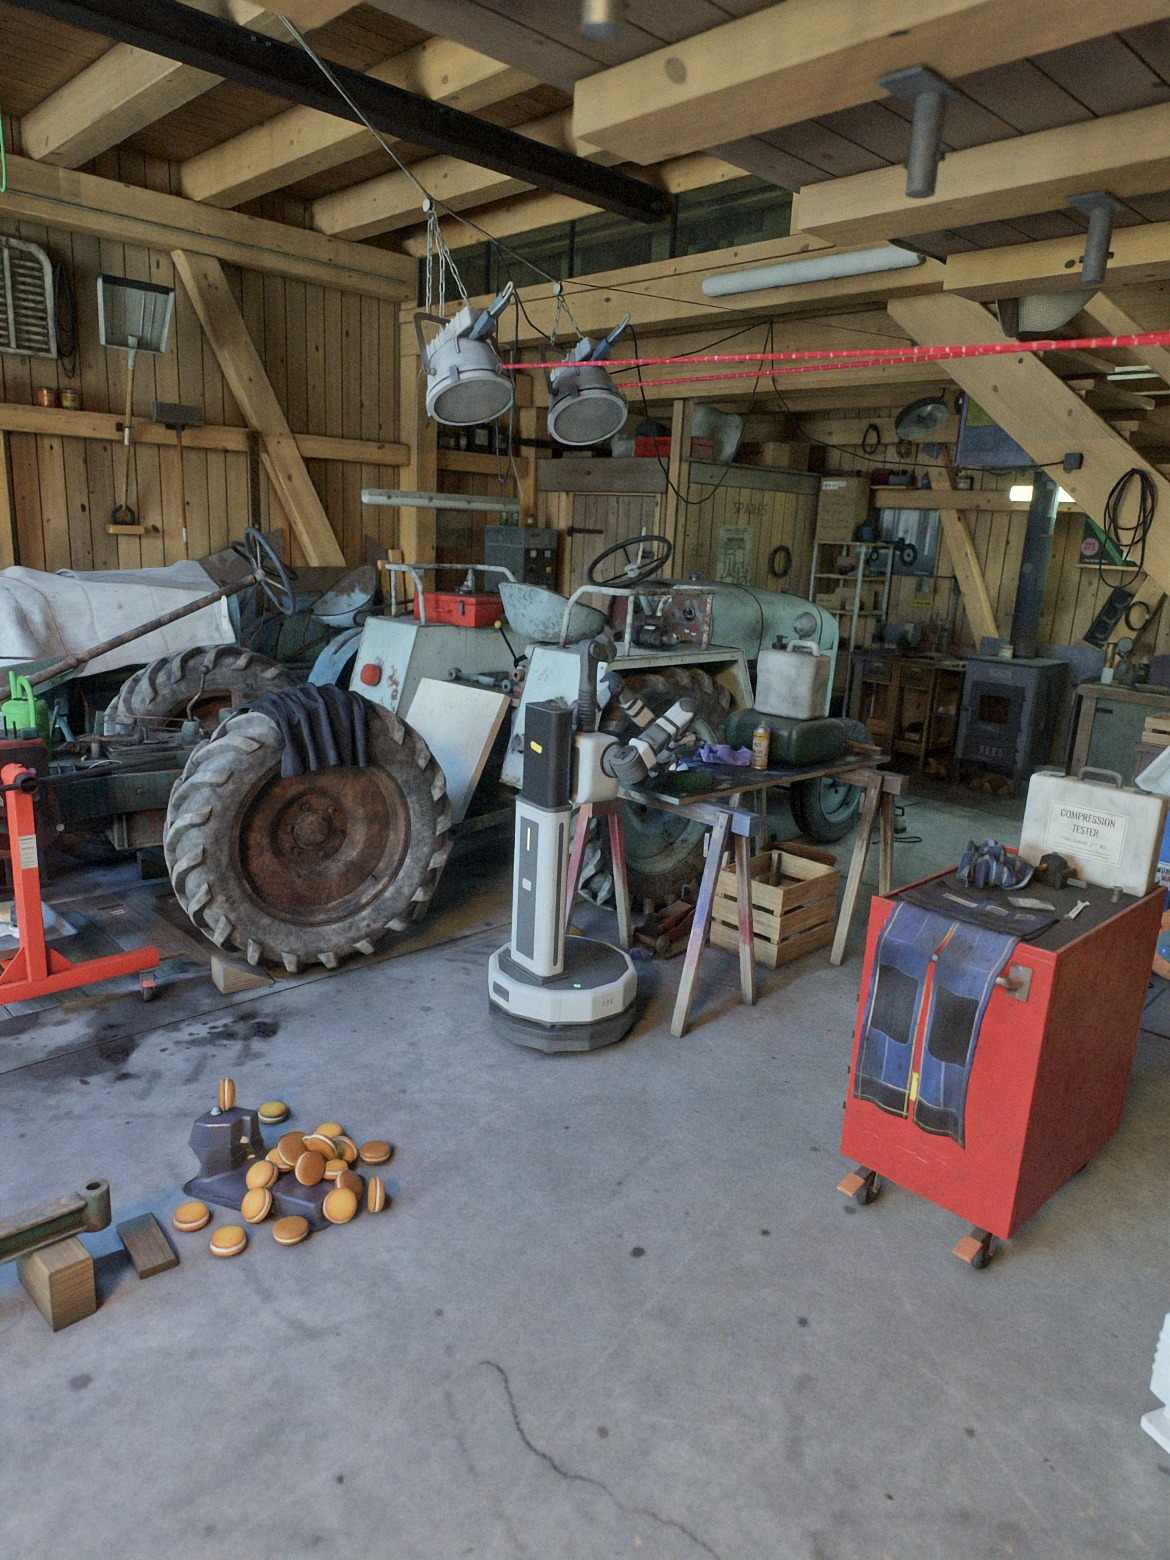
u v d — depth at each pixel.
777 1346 2.267
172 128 5.606
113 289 5.729
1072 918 2.512
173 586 5.422
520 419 8.295
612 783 3.386
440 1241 2.543
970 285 2.922
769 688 4.264
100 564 6.335
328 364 7.087
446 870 5.224
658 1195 2.760
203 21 3.798
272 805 3.780
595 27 1.194
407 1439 1.993
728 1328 2.311
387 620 5.189
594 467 7.827
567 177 5.094
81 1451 1.933
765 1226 2.658
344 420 7.256
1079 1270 2.554
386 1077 3.272
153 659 5.350
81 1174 2.727
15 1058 3.275
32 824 3.300
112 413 6.202
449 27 1.742
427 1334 2.251
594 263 7.701
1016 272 2.827
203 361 6.505
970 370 4.701
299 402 7.000
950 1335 2.323
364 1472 1.920
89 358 6.052
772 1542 1.825
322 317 6.985
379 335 7.306
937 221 2.347
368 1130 2.986
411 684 5.056
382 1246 2.515
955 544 8.014
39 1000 3.662
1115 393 4.569
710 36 1.701
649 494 7.478
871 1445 2.031
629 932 4.338
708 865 3.576
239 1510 1.835
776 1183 2.836
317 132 5.087
